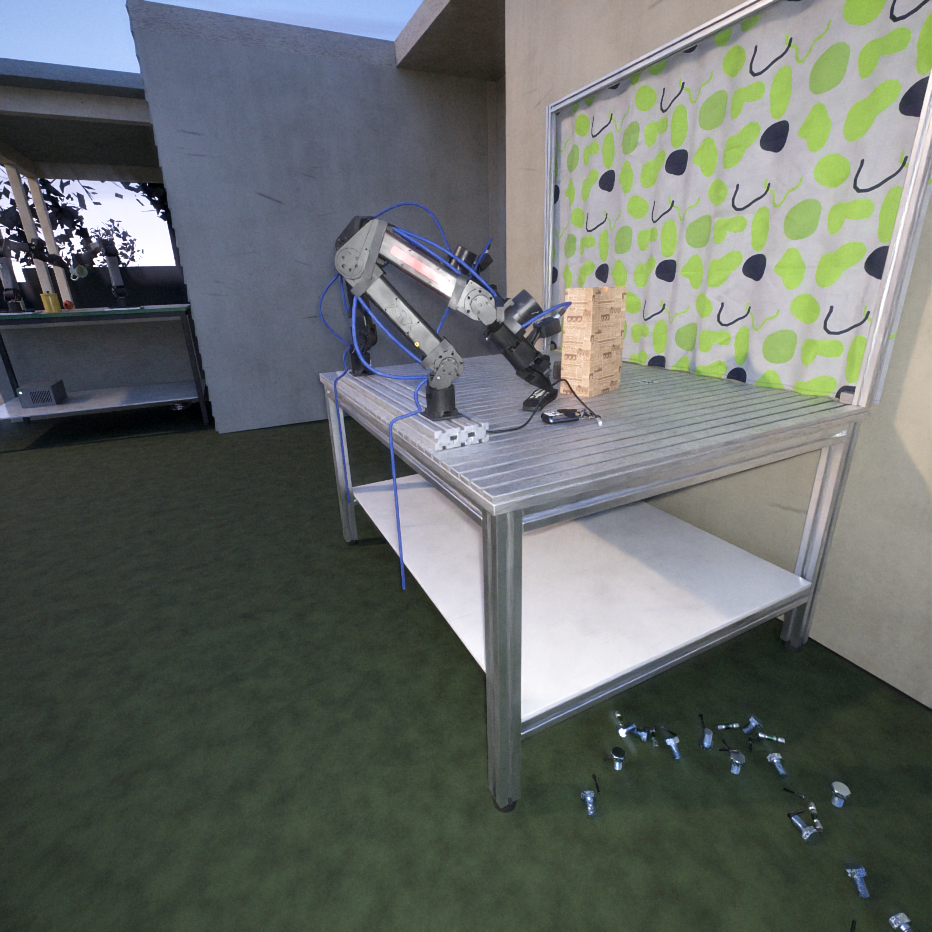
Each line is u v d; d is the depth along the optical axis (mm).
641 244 1743
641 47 1651
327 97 3394
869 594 1308
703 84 1431
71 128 4657
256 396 3762
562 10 1949
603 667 1068
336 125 3465
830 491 1249
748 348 1455
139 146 5313
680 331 1662
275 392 3812
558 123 1984
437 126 3745
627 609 1250
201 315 3456
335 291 3782
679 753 1117
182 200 3223
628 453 927
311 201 3537
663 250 1659
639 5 1630
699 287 1576
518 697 932
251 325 3606
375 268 935
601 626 1192
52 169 5843
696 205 1524
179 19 2963
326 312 3798
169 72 3014
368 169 3632
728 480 1636
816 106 1186
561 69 2011
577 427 1096
